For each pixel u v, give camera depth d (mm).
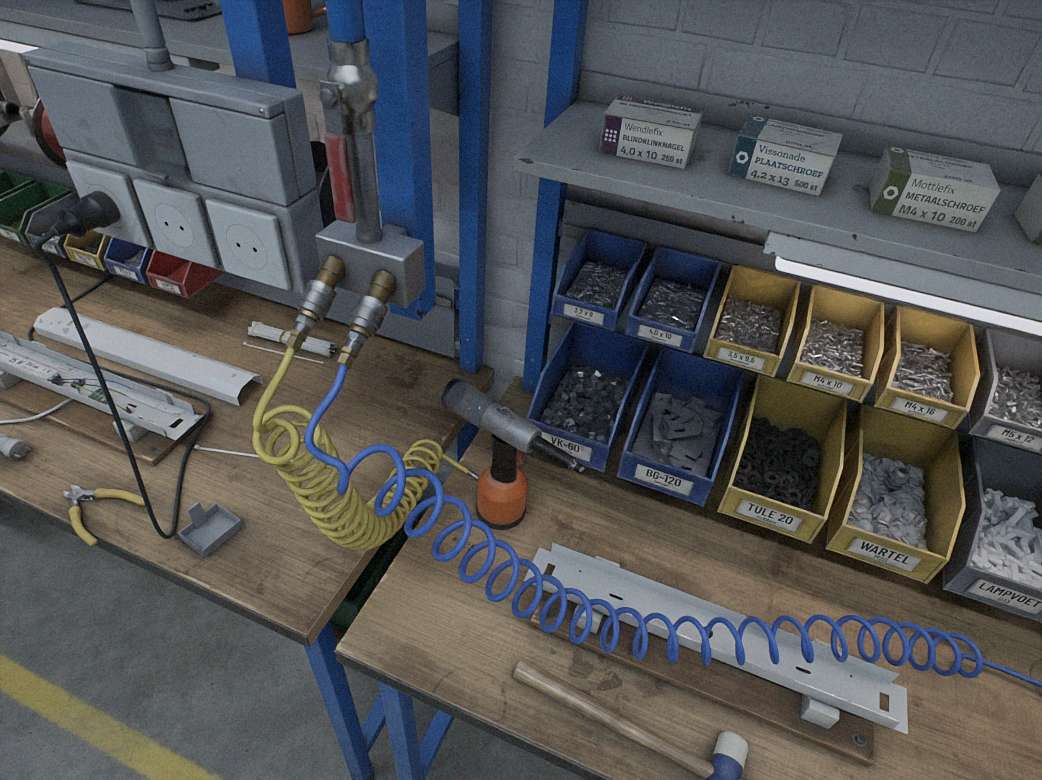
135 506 1120
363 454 617
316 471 661
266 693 1770
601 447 1071
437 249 1351
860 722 898
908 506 1036
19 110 1273
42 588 1961
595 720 884
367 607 1004
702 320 1016
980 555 977
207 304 1564
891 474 1048
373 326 582
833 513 1043
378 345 1482
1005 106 833
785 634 939
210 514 1107
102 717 1701
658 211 1108
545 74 1040
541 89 1057
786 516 1003
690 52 939
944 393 903
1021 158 825
